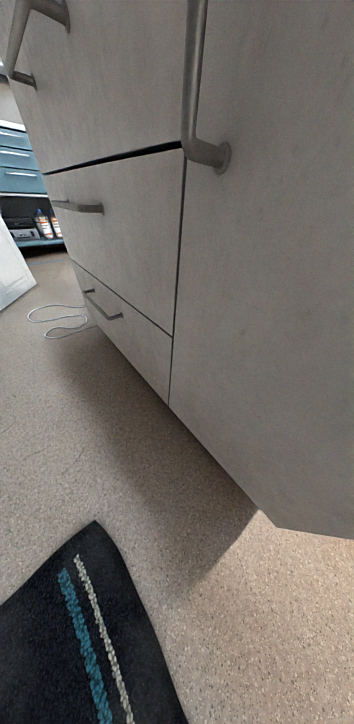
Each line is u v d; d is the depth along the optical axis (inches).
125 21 4.67
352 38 2.44
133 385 24.70
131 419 20.97
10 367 25.58
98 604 10.93
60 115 9.40
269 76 3.21
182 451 18.68
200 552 13.20
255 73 3.33
